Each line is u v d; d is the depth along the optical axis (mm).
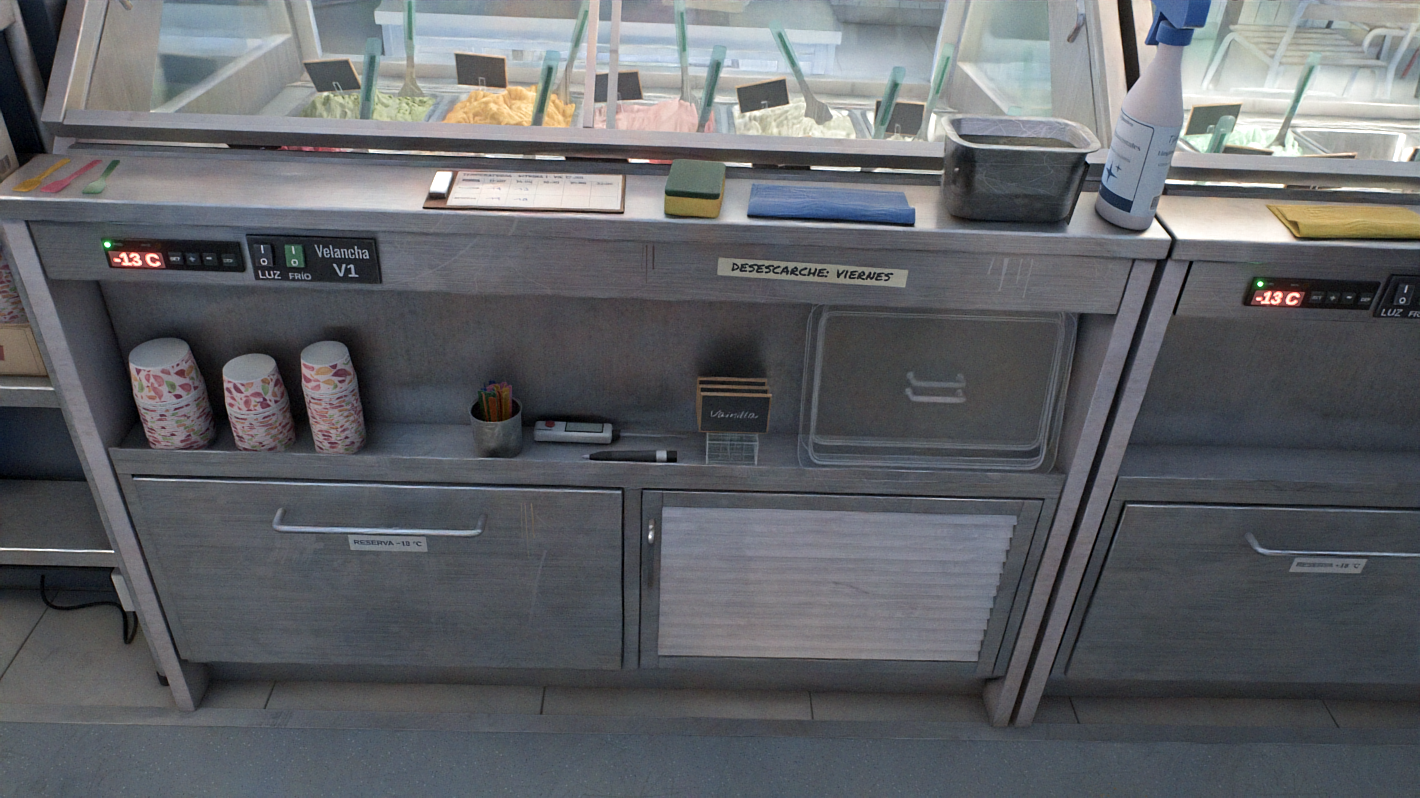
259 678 1794
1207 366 1498
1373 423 1560
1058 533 1540
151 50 1517
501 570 1560
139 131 1316
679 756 1713
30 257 1263
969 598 1625
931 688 1834
